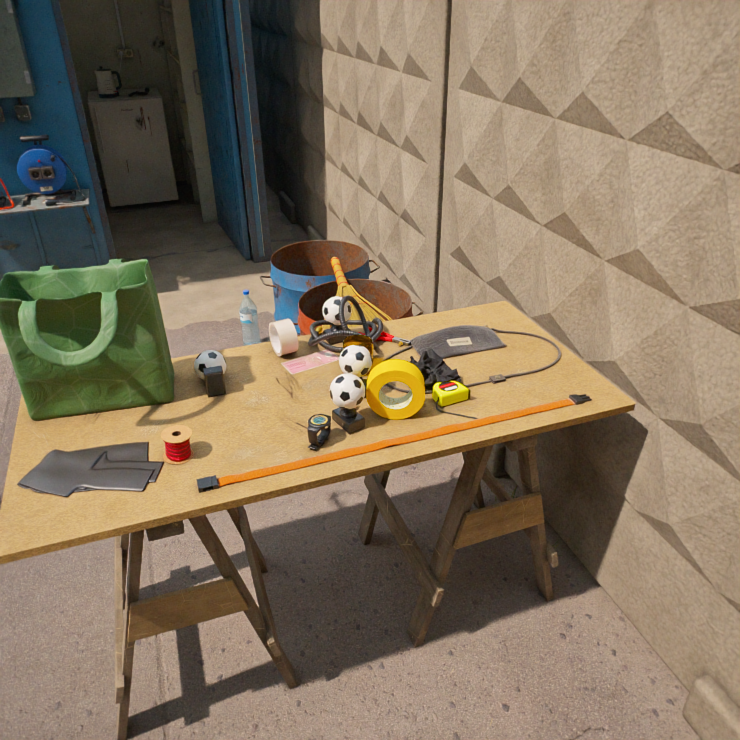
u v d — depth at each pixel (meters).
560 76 1.723
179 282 4.108
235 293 3.956
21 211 3.444
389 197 2.988
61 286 1.515
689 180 1.376
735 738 1.501
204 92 4.443
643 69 1.444
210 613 1.499
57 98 3.535
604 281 1.699
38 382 1.474
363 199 3.374
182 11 4.365
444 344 1.781
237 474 1.349
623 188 1.568
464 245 2.364
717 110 1.275
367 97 3.023
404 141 2.706
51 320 1.424
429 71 2.409
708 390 1.411
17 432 1.488
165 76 5.561
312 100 3.961
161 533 1.281
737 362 1.343
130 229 4.986
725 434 1.390
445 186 2.487
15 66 3.276
